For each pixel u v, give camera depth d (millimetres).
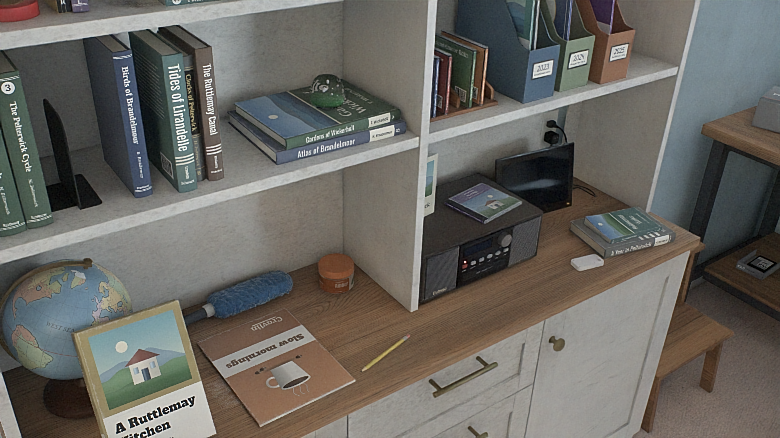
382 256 1660
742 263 2846
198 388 1281
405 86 1408
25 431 1301
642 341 2053
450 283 1664
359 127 1367
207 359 1475
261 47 1447
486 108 1547
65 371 1237
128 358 1225
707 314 2965
